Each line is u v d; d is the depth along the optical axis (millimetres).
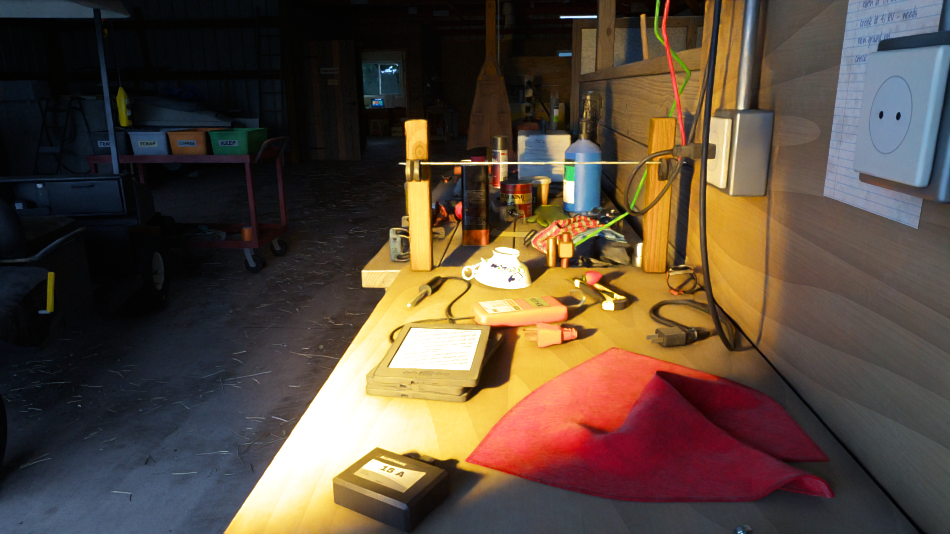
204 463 2221
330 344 3248
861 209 571
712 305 709
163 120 8662
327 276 4436
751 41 786
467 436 623
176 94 8615
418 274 1170
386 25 14163
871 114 454
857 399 575
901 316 510
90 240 3413
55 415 2565
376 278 1354
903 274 508
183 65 11113
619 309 968
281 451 601
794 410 665
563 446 598
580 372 755
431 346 777
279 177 4874
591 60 6327
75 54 11212
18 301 2209
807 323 677
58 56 11106
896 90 424
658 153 836
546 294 1048
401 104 18007
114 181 3290
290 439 621
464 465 575
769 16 789
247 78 11057
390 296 1048
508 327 900
